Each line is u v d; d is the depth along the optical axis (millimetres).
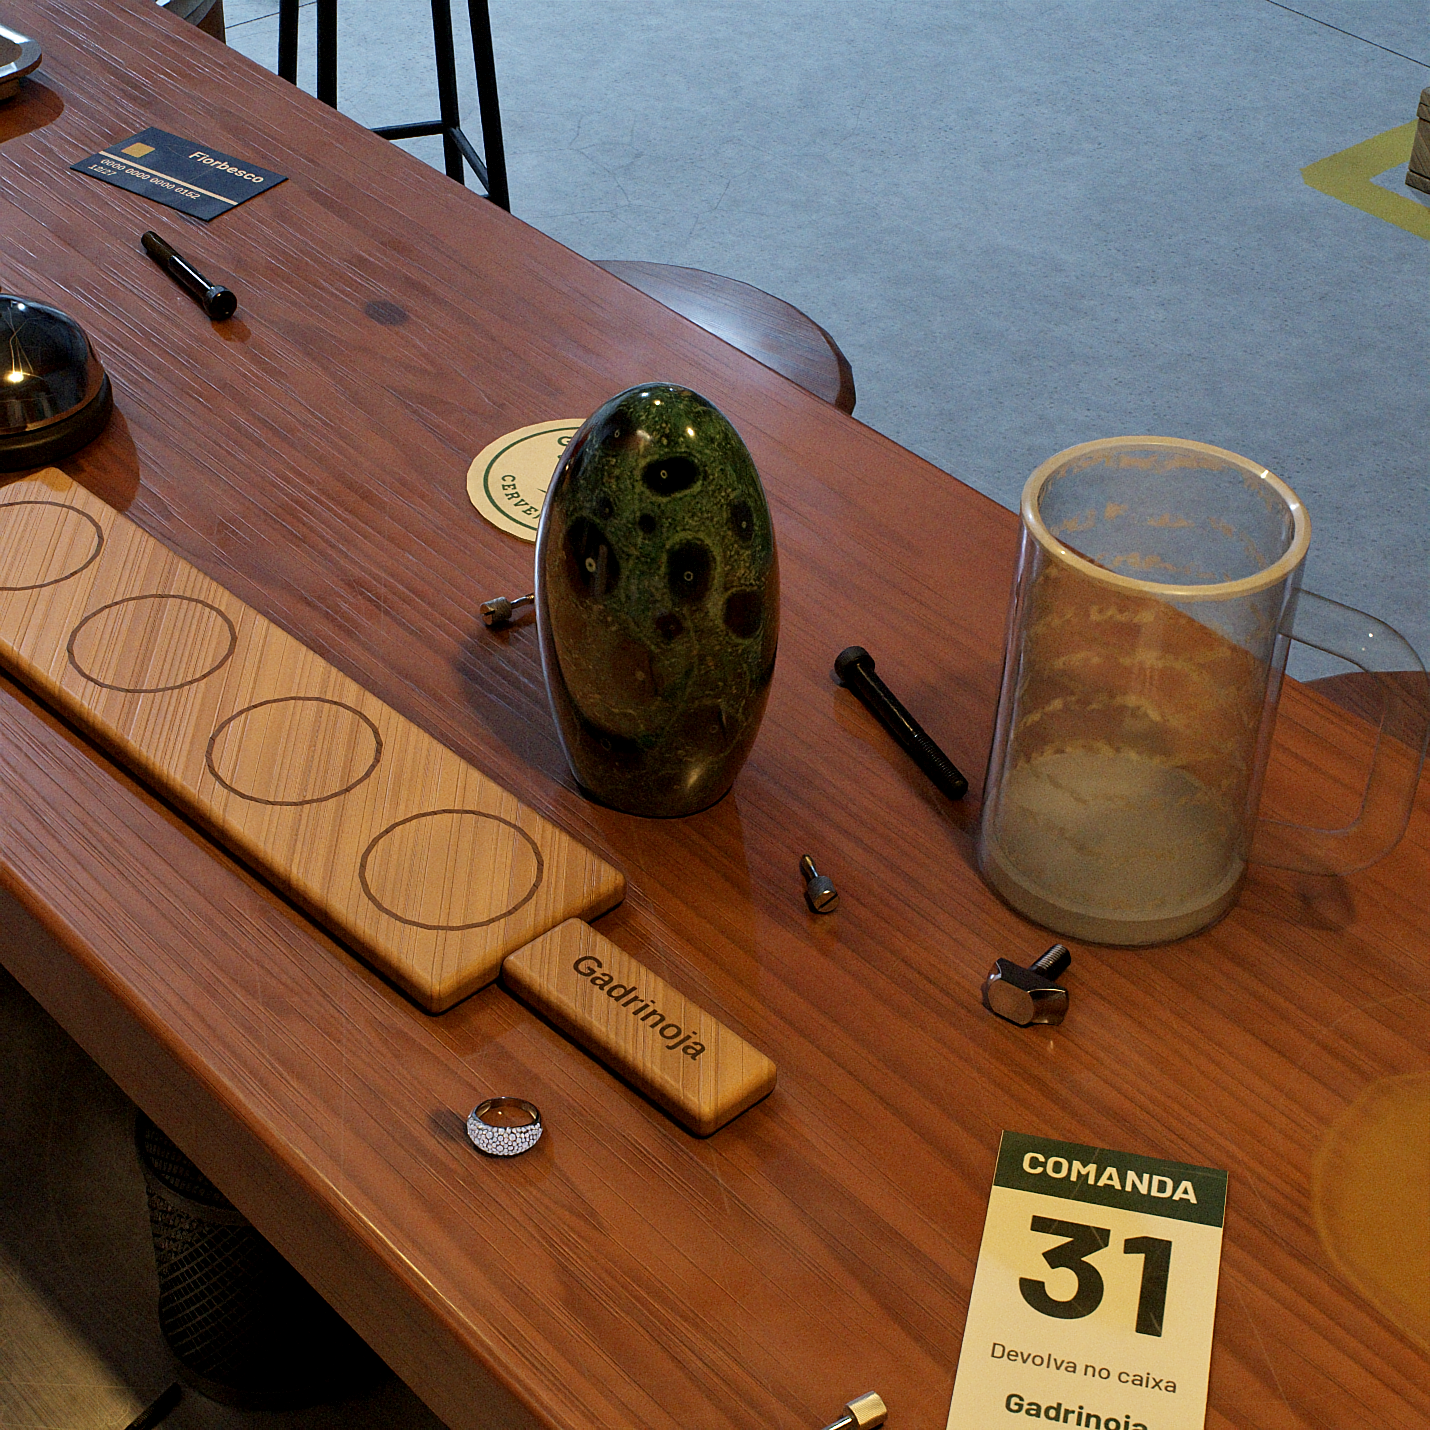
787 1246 745
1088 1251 746
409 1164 765
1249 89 3952
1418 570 2971
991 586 1002
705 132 3780
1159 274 3493
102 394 1064
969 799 903
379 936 822
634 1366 711
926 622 982
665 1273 736
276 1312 933
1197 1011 825
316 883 840
